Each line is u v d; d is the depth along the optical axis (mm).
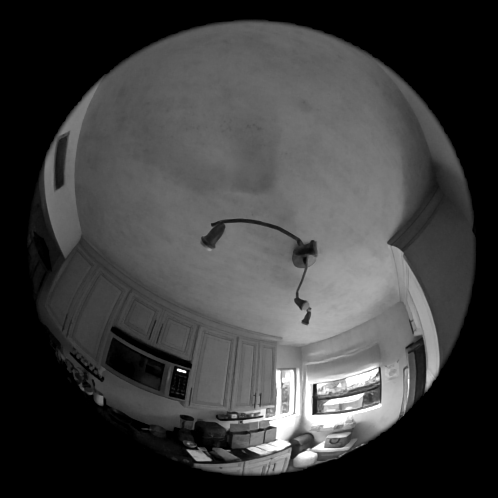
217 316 1272
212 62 156
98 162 346
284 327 1377
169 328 1016
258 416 855
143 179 462
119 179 444
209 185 493
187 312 1217
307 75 184
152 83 165
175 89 223
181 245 699
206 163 437
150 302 1039
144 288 1049
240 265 761
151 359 682
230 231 624
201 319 1270
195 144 388
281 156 410
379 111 186
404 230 483
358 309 1129
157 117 292
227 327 1374
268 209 545
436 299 188
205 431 402
